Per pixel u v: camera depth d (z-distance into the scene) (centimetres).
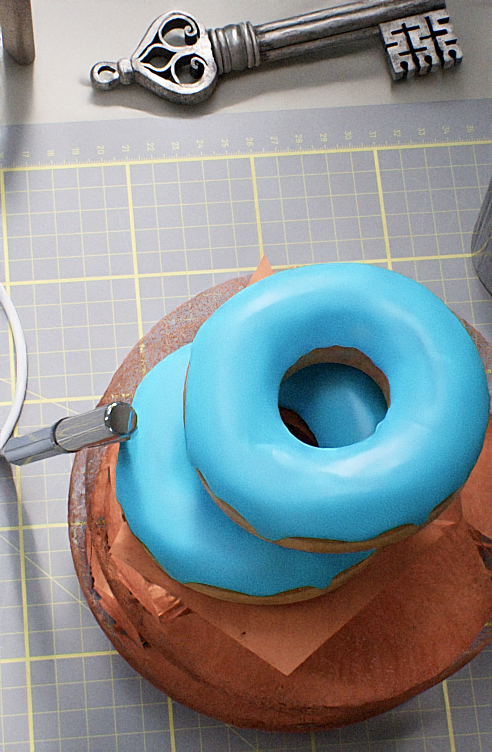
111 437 66.5
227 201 83.2
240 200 83.2
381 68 86.2
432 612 72.1
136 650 75.3
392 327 65.6
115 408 66.1
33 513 77.9
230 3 87.1
